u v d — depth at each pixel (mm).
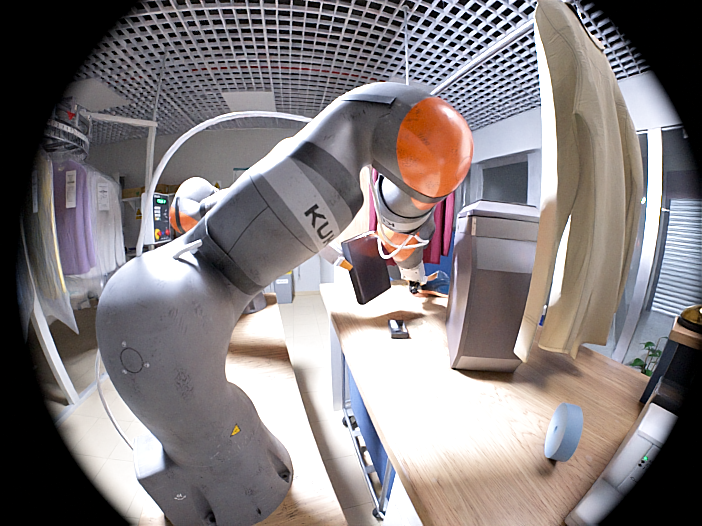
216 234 231
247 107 2251
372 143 283
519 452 237
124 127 1880
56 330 1403
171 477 180
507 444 258
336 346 1244
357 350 566
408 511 262
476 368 458
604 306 348
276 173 204
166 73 1364
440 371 473
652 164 886
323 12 975
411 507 254
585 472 168
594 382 341
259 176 203
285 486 284
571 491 152
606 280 344
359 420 1001
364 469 805
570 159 265
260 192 199
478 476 215
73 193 613
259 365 672
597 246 235
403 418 341
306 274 3671
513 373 436
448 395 393
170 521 158
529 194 2157
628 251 356
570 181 274
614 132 284
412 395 400
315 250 257
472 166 3017
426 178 278
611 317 335
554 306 328
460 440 283
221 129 2767
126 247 2389
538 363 458
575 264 273
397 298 977
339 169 224
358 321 741
